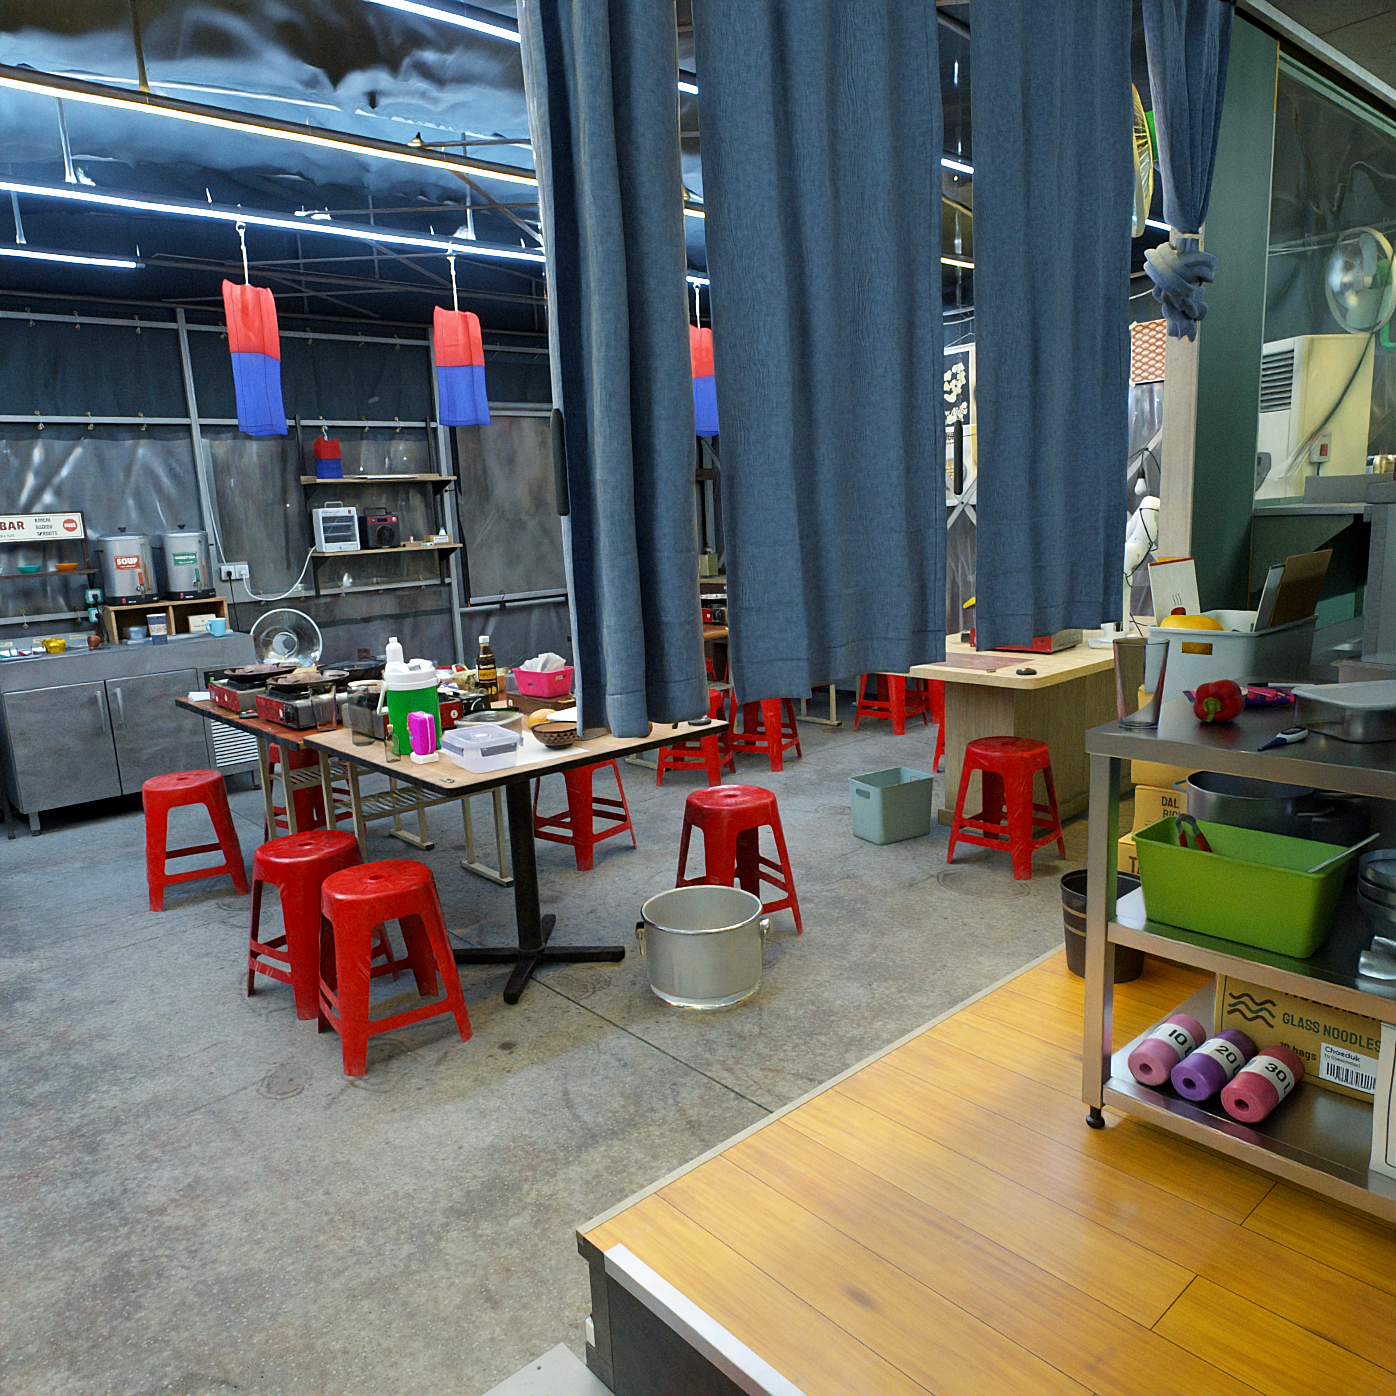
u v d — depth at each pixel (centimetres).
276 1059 279.8
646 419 140.7
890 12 168.3
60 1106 262.0
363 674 418.7
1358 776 146.2
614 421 132.3
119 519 563.3
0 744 510.0
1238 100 261.0
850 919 353.7
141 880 429.4
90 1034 299.0
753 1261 160.2
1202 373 264.8
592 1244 166.0
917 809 432.2
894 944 332.3
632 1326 160.5
